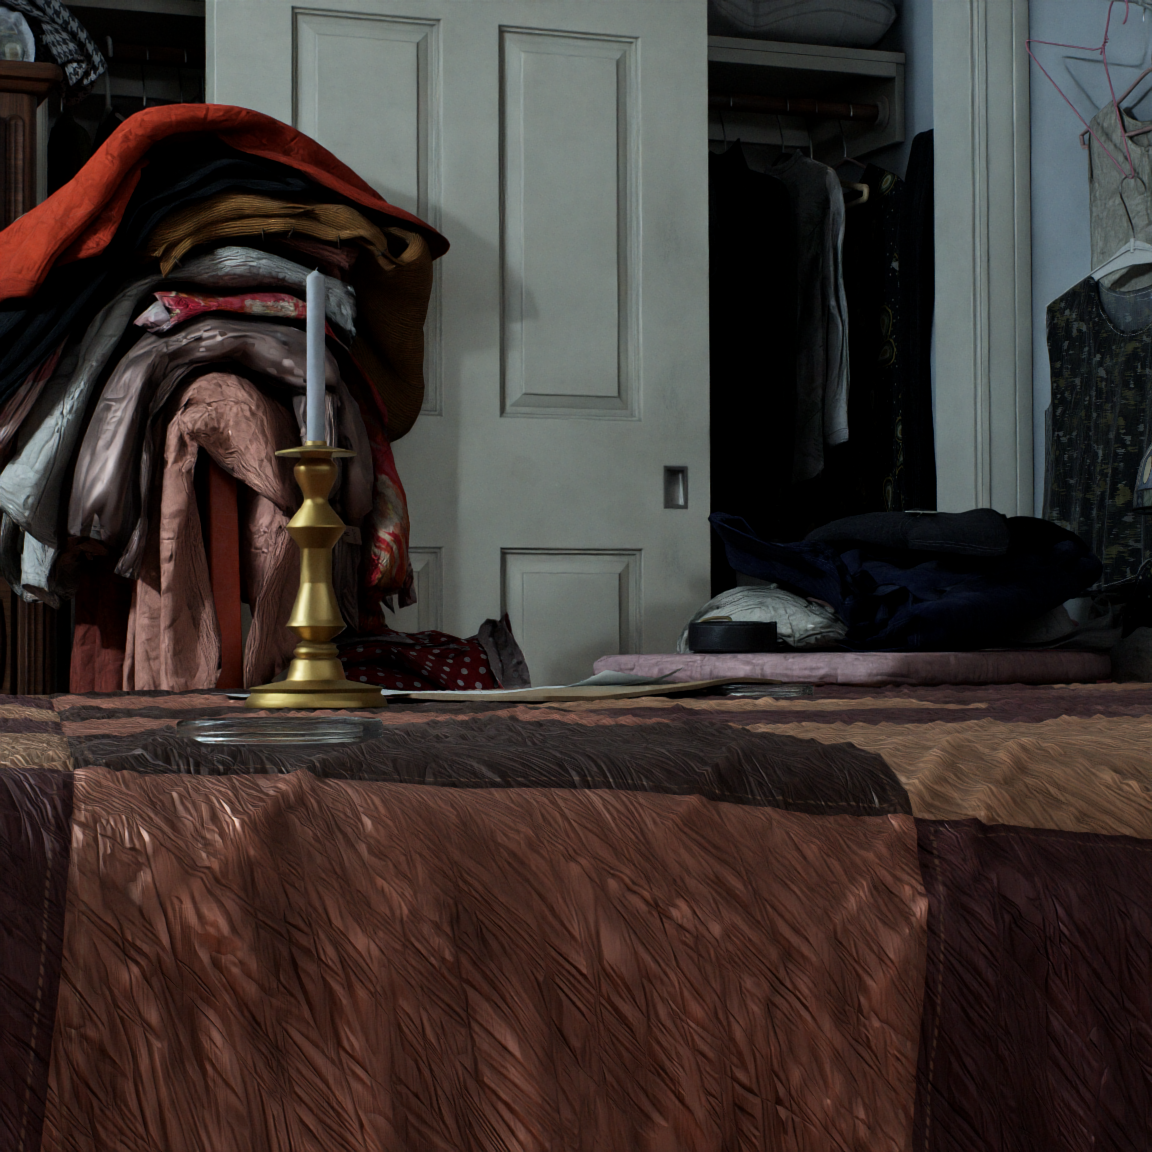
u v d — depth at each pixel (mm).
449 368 3946
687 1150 899
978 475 4245
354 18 3917
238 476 2755
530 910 890
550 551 4002
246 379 2801
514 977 882
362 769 928
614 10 4063
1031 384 4274
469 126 3969
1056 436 3980
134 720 1405
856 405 4514
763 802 958
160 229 2793
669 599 4067
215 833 865
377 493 2864
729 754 979
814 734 1132
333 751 963
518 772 940
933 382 4583
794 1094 913
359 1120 849
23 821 854
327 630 1607
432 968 871
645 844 920
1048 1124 951
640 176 4072
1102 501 3868
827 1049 919
